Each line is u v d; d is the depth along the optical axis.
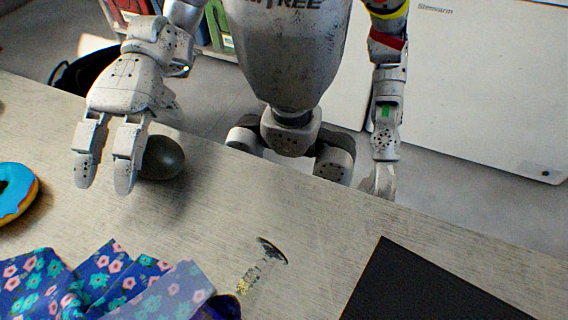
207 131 1.757
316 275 0.381
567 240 1.345
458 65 1.230
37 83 0.606
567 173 1.388
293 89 0.602
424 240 0.405
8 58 2.200
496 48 1.131
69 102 0.573
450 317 0.348
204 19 1.894
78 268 0.391
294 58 0.540
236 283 0.378
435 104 1.397
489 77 1.216
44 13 2.556
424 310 0.352
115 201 0.448
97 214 0.436
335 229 0.416
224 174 0.472
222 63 2.120
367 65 1.363
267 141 0.760
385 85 0.624
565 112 1.199
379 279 0.373
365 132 1.730
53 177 0.475
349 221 0.423
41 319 0.351
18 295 0.373
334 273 0.382
